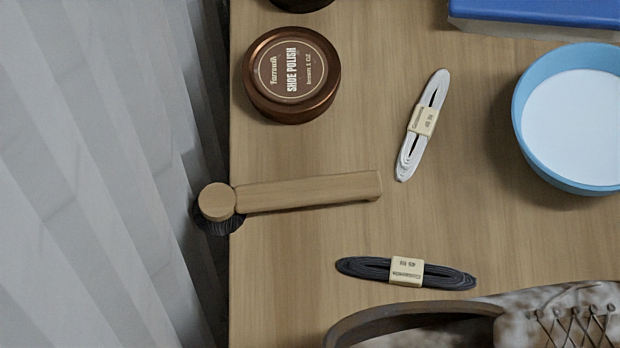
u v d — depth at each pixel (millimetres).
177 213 852
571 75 879
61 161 460
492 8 896
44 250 481
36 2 461
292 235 861
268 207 850
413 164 873
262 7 943
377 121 898
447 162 882
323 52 895
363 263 842
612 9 893
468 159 883
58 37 488
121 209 651
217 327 1121
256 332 831
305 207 870
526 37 923
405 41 926
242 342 829
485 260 849
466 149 886
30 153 433
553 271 844
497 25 914
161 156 765
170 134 782
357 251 855
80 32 504
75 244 515
